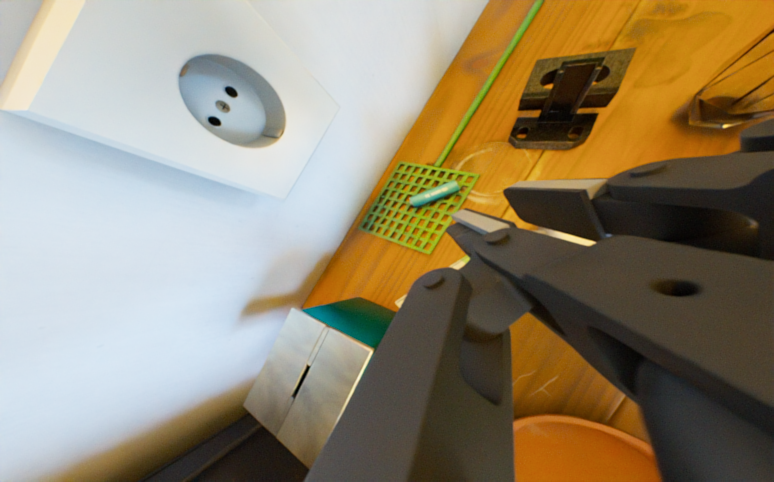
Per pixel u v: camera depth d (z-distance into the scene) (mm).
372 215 251
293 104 104
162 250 125
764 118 146
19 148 77
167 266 131
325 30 134
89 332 118
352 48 153
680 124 162
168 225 121
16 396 108
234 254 161
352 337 136
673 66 171
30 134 77
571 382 157
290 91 100
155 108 71
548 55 210
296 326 150
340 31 141
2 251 85
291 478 208
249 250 169
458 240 68
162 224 119
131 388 151
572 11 209
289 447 134
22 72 53
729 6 165
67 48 55
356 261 247
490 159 211
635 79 179
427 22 194
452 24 221
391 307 220
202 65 86
